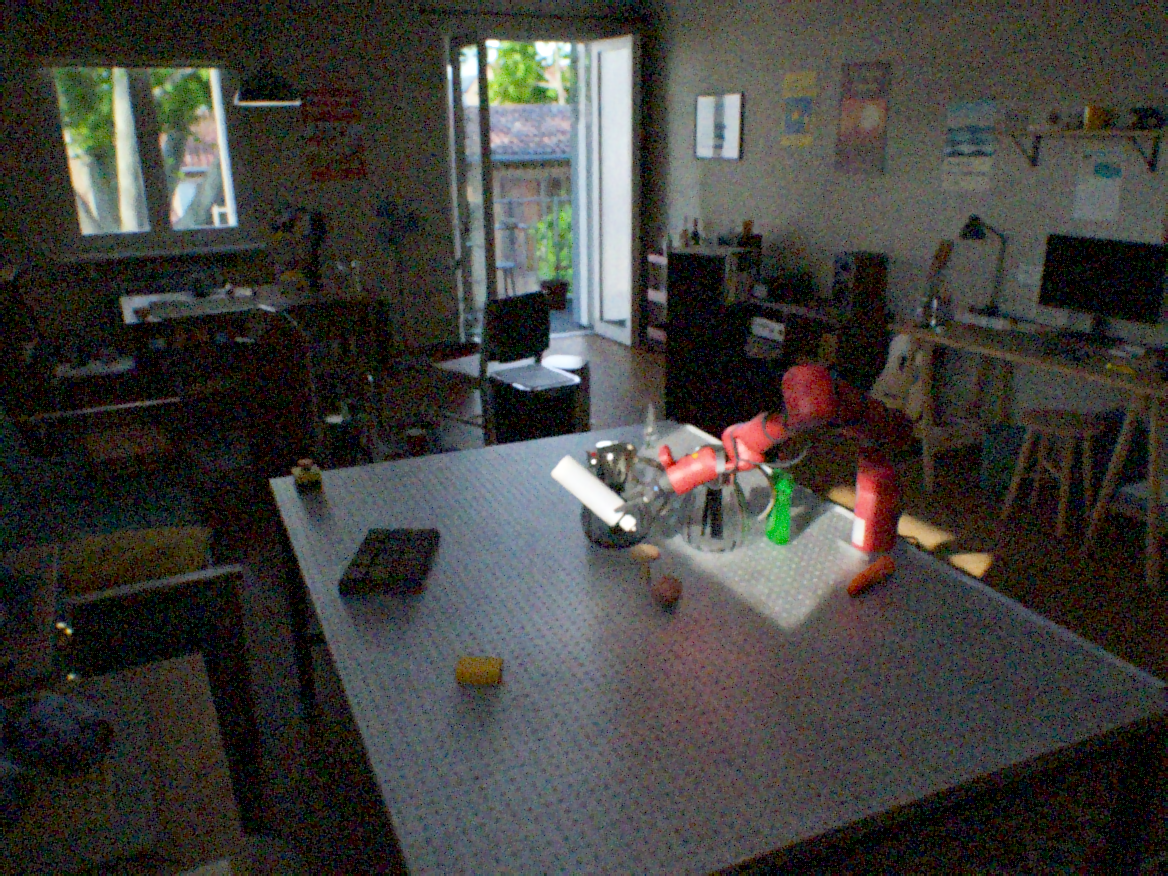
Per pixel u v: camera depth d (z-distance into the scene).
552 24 7.021
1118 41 3.994
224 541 4.028
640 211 7.087
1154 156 3.927
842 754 1.506
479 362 4.771
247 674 2.576
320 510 2.492
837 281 5.353
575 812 1.388
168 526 3.158
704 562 2.168
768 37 5.986
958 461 4.843
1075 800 2.423
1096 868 2.204
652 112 7.334
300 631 2.830
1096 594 3.479
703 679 1.714
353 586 2.035
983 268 4.784
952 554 3.813
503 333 4.698
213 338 4.546
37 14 5.556
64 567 2.642
